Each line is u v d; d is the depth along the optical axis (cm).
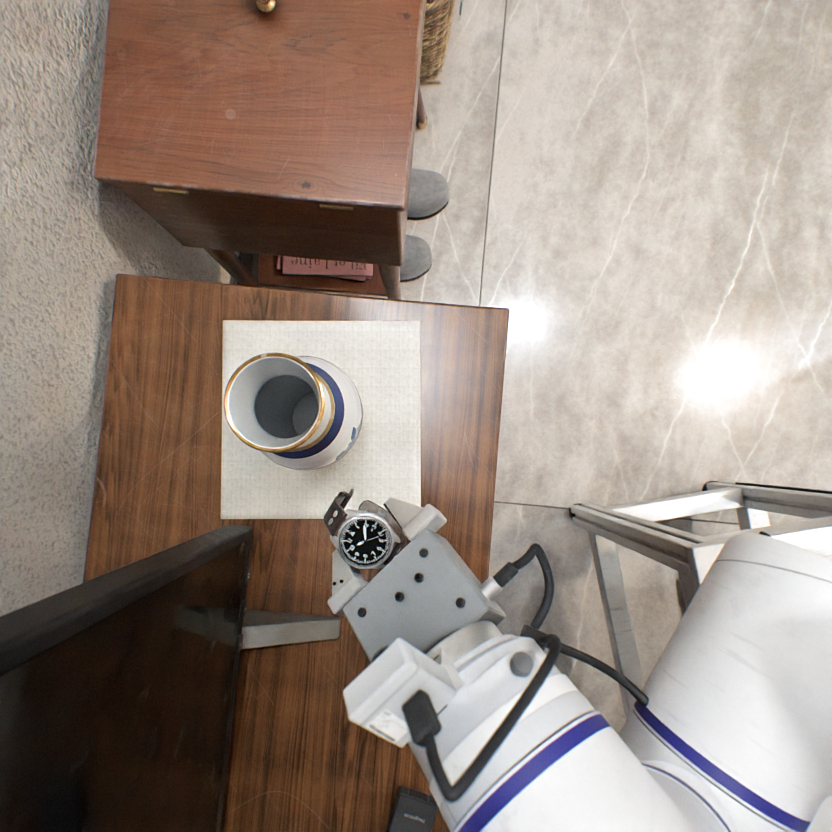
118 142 57.1
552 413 116.0
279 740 62.5
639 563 114.8
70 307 60.2
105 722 31.1
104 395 64.1
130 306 64.5
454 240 117.6
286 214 62.6
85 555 66.9
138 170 57.0
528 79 118.9
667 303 117.0
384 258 73.8
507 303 117.0
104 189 64.8
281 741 62.5
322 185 56.9
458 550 63.3
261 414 56.5
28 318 54.2
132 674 33.7
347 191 56.9
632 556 114.8
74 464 63.2
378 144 57.1
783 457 115.6
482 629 31.4
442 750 27.0
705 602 34.6
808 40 119.2
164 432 63.9
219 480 63.7
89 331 63.9
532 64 119.1
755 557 33.2
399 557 35.9
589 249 117.5
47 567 60.2
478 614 31.8
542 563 33.7
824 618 29.8
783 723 29.5
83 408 63.9
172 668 39.6
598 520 96.7
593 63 119.1
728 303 117.0
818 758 28.5
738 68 119.0
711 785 30.0
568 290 117.1
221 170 57.0
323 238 68.7
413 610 33.8
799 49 119.1
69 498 62.8
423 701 22.3
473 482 63.6
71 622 27.2
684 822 24.6
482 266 117.5
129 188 60.0
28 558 57.1
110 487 63.6
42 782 26.0
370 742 62.4
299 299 64.5
